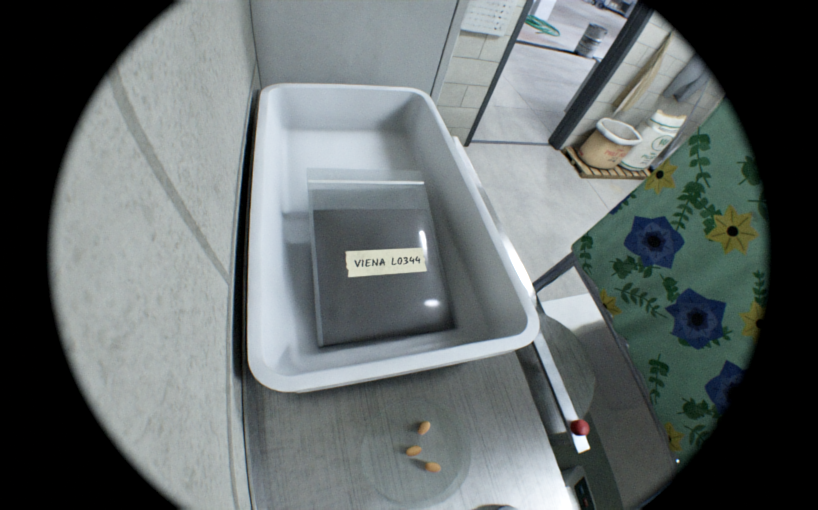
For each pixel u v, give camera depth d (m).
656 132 2.539
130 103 0.099
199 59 0.177
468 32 1.815
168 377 0.114
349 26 0.405
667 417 0.714
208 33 0.191
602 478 0.638
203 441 0.134
